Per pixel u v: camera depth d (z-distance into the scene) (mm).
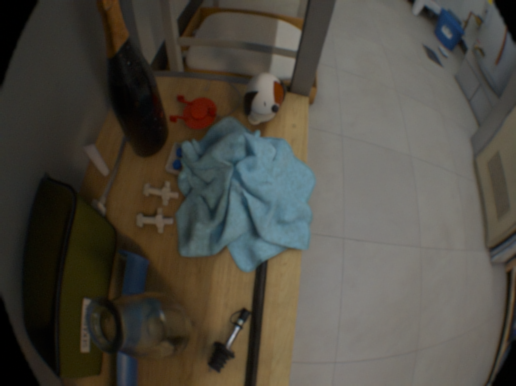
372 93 916
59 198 299
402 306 619
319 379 533
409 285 644
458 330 583
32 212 223
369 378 535
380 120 865
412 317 606
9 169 181
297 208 403
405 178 783
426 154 841
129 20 394
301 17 974
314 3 345
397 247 687
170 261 376
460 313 609
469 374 491
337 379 534
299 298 612
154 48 723
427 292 638
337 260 657
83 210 261
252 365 318
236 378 320
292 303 373
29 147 246
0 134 127
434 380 514
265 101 419
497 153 664
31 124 240
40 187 243
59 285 198
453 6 1311
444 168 832
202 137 465
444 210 757
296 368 542
